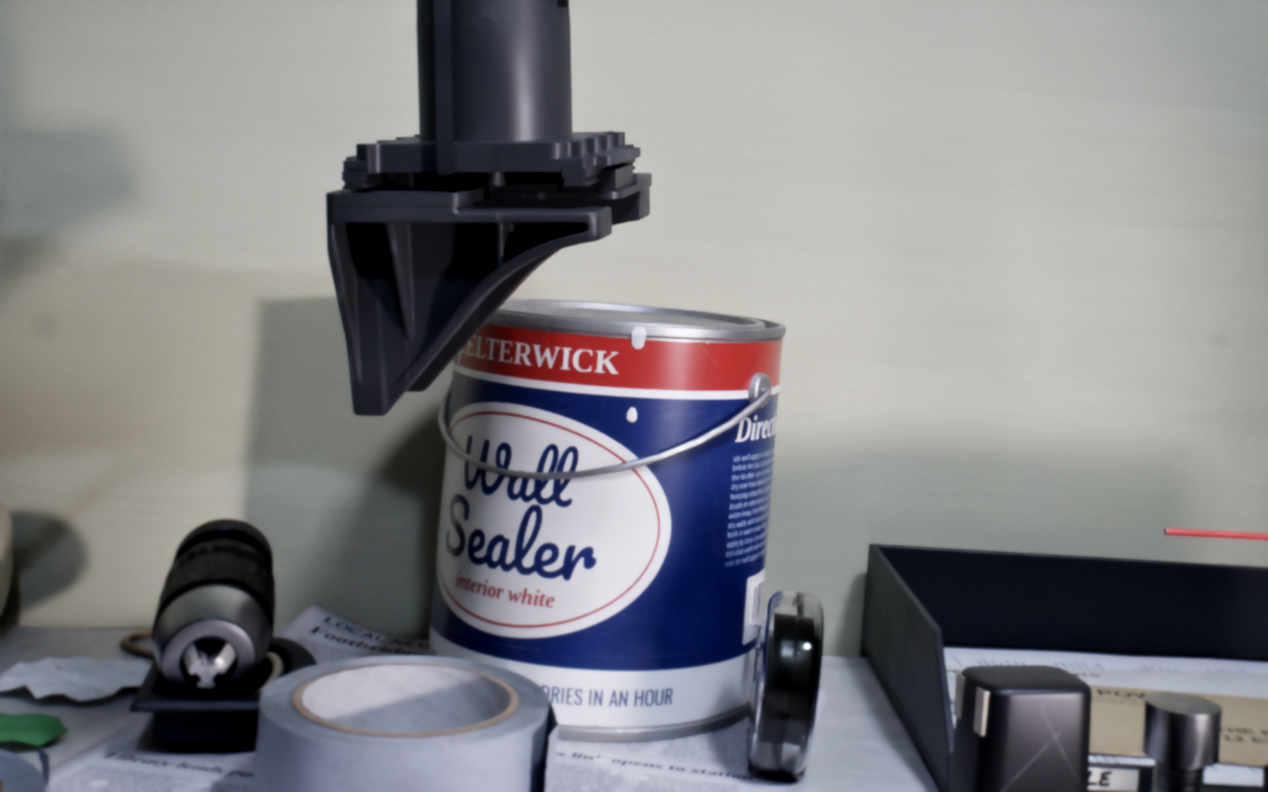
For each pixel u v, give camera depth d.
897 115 0.981
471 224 0.596
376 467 0.925
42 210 0.903
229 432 0.914
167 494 0.907
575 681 0.750
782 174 0.969
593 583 0.753
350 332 0.603
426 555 0.928
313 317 0.923
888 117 0.980
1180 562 0.968
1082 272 0.996
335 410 0.923
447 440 0.800
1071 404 0.991
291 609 0.915
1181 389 1.003
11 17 0.904
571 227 0.592
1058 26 0.999
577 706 0.750
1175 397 1.002
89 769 0.666
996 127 0.991
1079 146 0.998
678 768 0.723
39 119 0.904
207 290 0.915
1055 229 0.994
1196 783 0.644
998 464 0.983
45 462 0.898
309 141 0.927
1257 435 1.009
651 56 0.959
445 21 0.588
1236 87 1.016
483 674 0.676
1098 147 1.000
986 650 0.939
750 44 0.969
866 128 0.978
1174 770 0.643
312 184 0.926
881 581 0.899
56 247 0.903
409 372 0.605
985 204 0.988
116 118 0.911
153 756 0.686
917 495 0.974
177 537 0.907
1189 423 1.003
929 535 0.974
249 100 0.922
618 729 0.752
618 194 0.603
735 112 0.966
